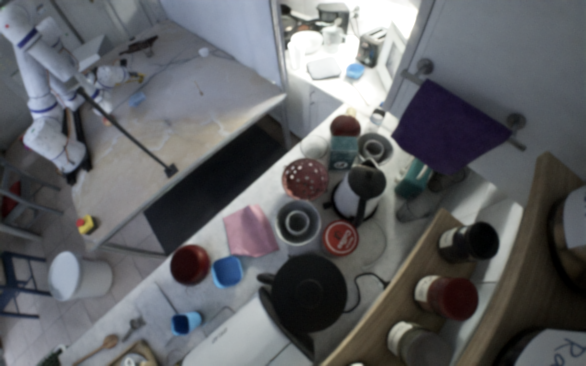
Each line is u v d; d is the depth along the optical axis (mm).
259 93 1184
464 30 209
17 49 566
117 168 970
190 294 631
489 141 223
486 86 230
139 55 1565
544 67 160
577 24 110
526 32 156
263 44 1046
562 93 156
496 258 267
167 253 1310
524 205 273
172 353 524
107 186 916
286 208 688
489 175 304
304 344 451
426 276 303
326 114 1294
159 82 1321
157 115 1150
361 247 692
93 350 497
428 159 323
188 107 1164
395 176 824
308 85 1175
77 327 1148
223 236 737
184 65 1401
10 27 440
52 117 842
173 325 508
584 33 108
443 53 248
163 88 1281
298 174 839
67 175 915
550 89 166
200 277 594
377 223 727
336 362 249
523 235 133
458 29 213
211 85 1253
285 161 890
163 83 1310
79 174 963
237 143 1767
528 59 170
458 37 220
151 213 1468
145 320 577
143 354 509
